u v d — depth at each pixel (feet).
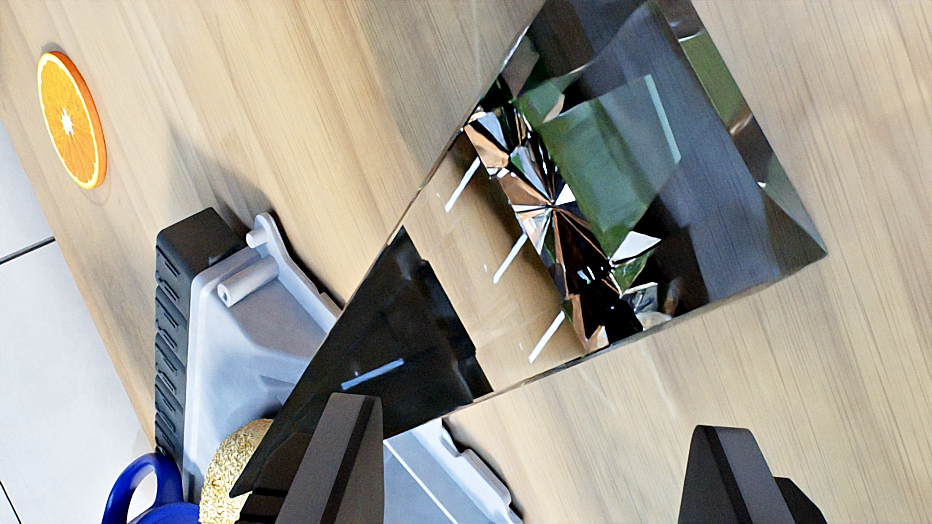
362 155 0.854
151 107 1.151
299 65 0.873
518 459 0.859
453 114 0.739
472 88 0.712
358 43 0.794
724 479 0.249
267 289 0.998
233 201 1.083
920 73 0.464
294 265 0.997
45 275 1.698
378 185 0.853
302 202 0.966
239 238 1.052
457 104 0.731
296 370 0.949
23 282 1.658
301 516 0.227
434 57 0.730
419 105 0.766
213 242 1.023
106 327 1.651
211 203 1.129
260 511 0.248
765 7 0.512
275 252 1.001
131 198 1.319
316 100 0.874
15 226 1.673
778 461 0.631
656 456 0.720
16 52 1.448
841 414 0.579
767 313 0.591
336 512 0.229
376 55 0.782
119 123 1.247
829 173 0.522
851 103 0.497
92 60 1.233
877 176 0.502
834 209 0.529
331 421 0.274
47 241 1.725
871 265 0.525
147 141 1.200
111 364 1.766
